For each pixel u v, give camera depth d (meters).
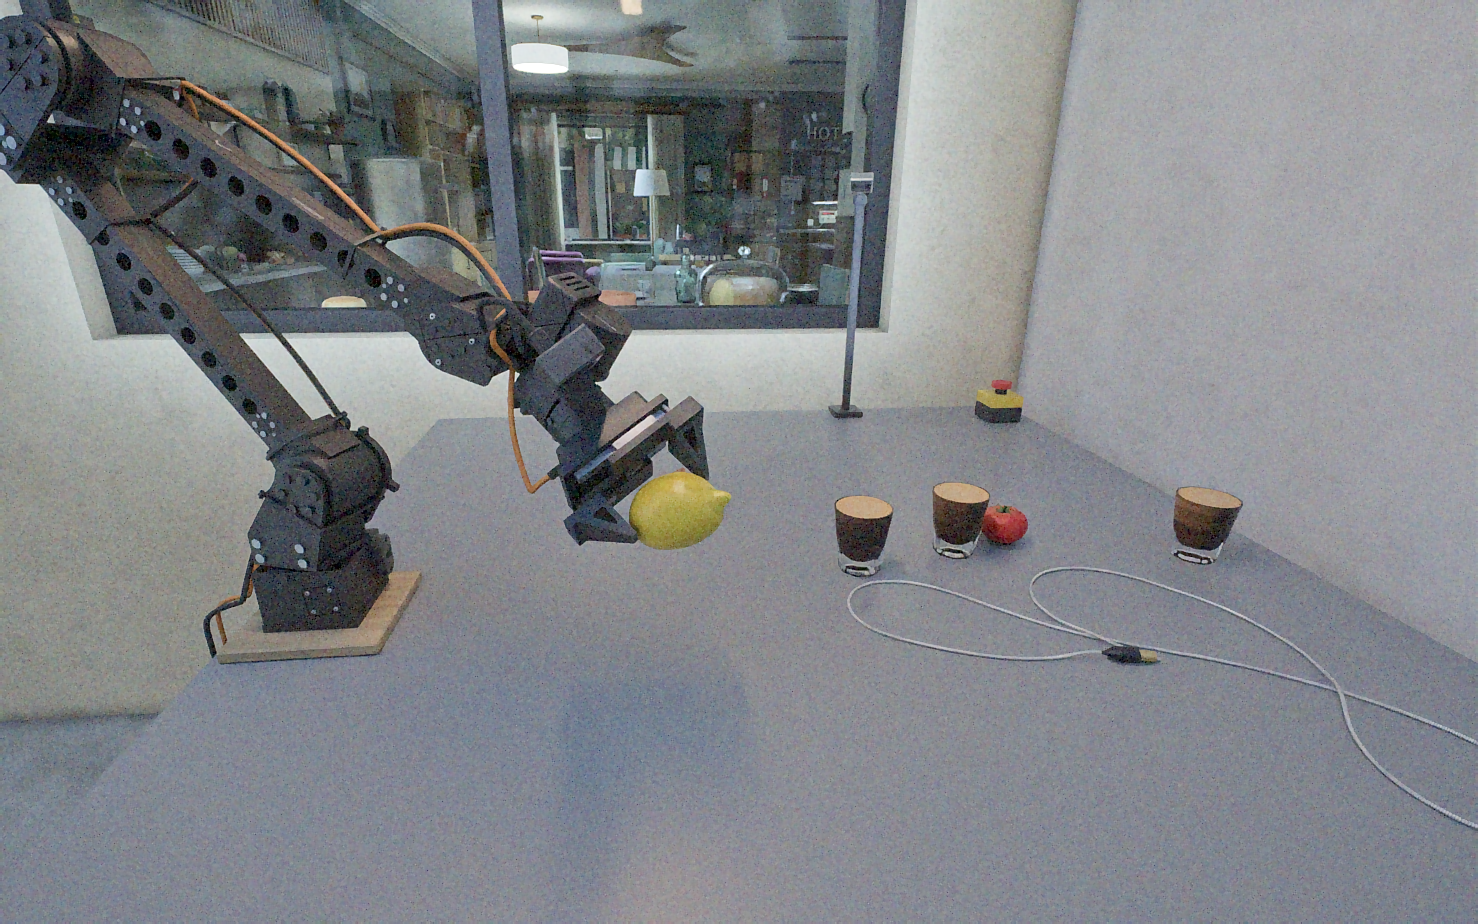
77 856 0.464
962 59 1.402
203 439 1.526
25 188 1.330
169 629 1.675
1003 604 0.768
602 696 0.619
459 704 0.608
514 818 0.496
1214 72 1.053
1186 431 1.128
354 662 0.663
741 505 1.018
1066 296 1.449
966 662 0.669
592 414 0.538
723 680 0.642
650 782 0.527
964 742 0.569
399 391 1.529
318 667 0.656
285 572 0.668
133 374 1.465
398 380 1.520
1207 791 0.523
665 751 0.557
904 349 1.601
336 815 0.497
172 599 1.649
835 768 0.542
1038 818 0.499
